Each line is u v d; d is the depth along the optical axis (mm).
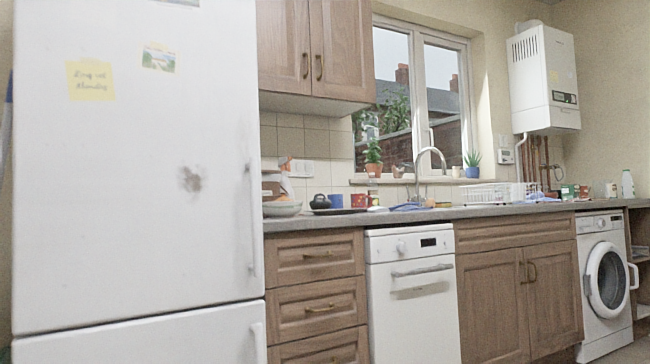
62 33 971
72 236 951
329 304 1387
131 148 1031
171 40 1102
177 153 1088
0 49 1434
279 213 1400
